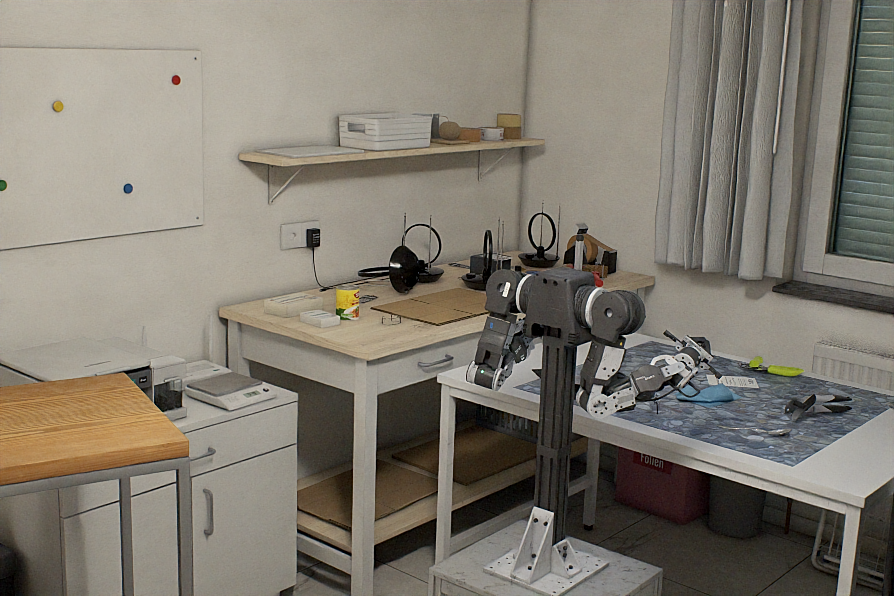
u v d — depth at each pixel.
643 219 4.553
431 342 3.521
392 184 4.312
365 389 3.377
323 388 4.222
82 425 2.312
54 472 2.132
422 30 4.290
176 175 3.547
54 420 2.335
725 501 4.202
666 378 2.667
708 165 4.139
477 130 4.395
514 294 2.762
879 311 3.980
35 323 3.281
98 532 3.009
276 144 3.846
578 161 4.717
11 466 2.091
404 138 4.018
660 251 4.303
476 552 2.963
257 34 3.705
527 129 4.864
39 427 2.292
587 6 4.578
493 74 4.652
